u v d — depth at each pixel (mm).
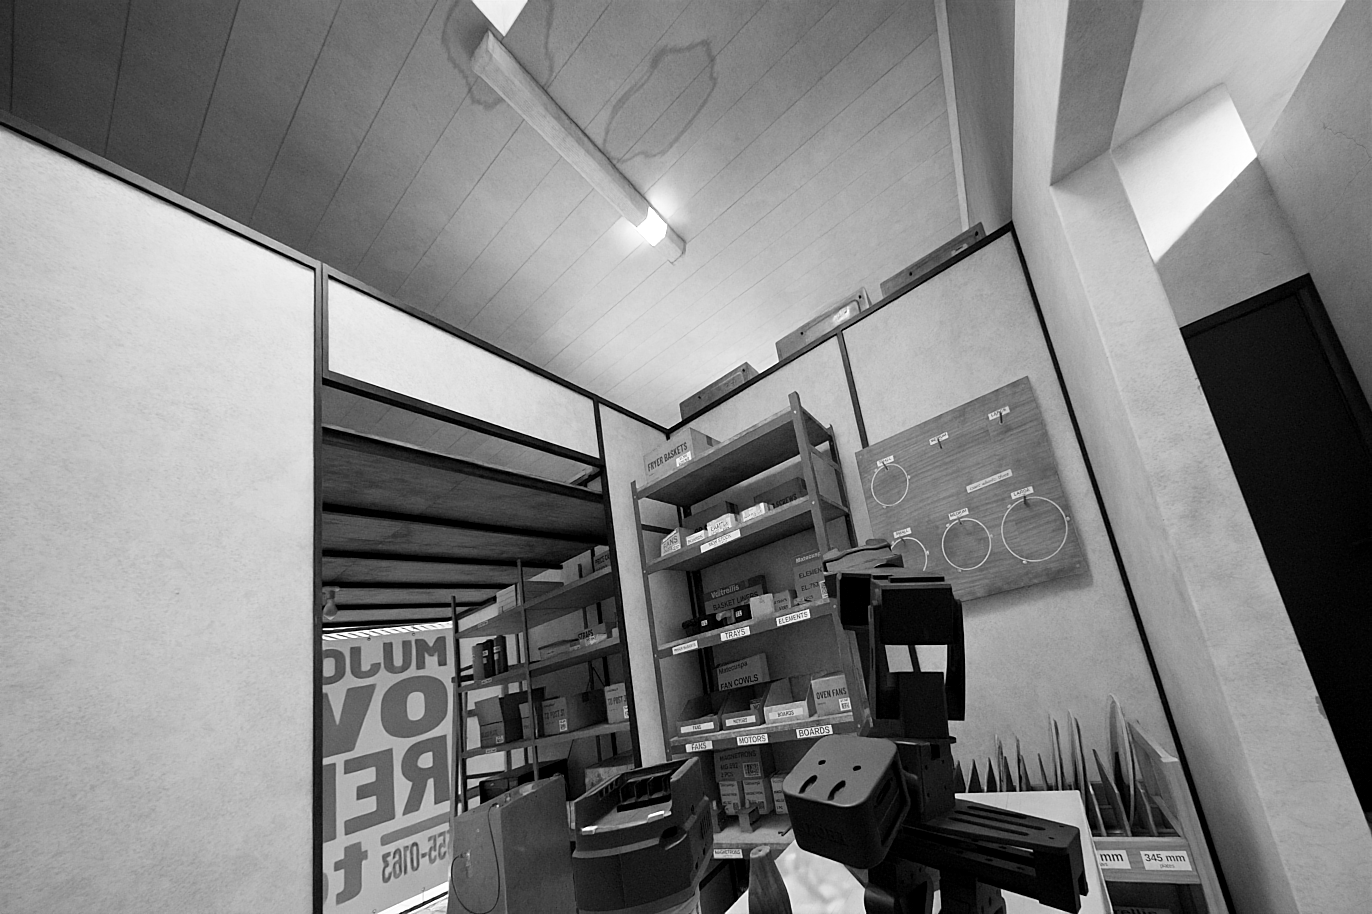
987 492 1777
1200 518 1064
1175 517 1088
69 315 943
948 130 2515
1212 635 1041
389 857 3406
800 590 1973
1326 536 2060
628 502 2296
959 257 1916
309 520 1199
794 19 1916
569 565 3176
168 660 948
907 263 3393
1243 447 2220
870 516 2019
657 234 2618
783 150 2413
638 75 1974
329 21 1627
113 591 910
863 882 629
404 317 1541
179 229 1116
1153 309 1134
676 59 1952
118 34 1546
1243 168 2271
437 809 3670
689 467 2048
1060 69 991
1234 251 2269
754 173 2493
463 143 2060
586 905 278
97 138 1773
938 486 1875
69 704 839
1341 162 1836
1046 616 1683
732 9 1843
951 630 273
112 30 1536
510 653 3488
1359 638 1991
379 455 1444
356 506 1778
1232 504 1037
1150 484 1124
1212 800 1307
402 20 1665
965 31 1740
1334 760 935
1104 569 1601
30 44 1524
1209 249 2319
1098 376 1292
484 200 2307
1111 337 1175
